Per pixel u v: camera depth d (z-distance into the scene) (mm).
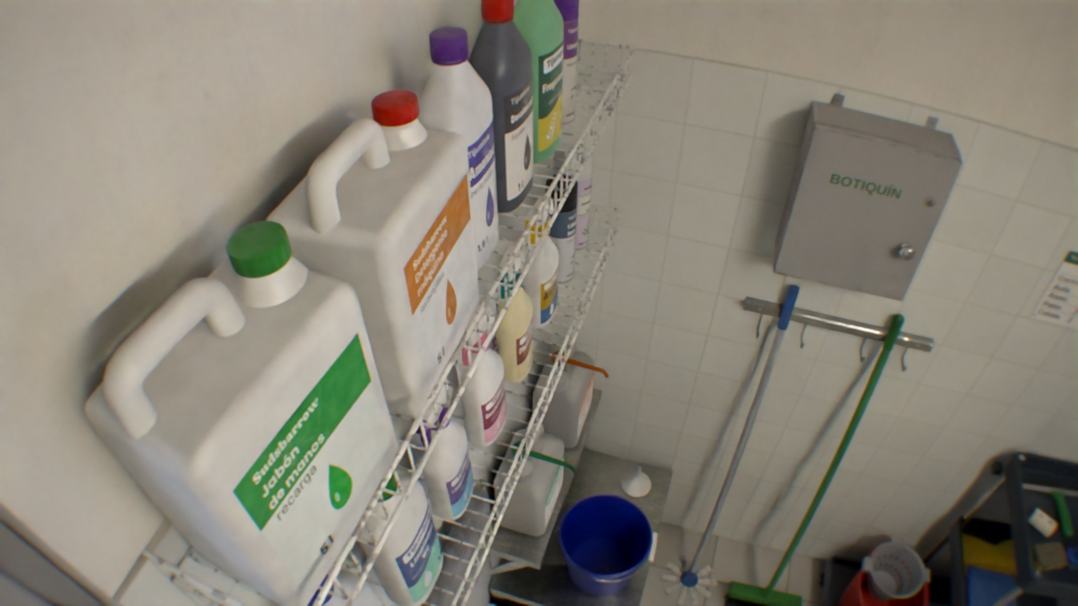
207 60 457
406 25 743
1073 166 1067
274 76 542
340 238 501
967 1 971
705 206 1458
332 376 454
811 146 1150
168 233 465
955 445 1675
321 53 600
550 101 945
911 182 1120
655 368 1866
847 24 1091
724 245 1510
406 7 731
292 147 596
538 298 1249
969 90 1076
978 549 1727
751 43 1185
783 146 1295
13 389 342
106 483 437
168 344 358
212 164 496
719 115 1300
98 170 383
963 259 1304
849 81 1163
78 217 375
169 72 423
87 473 416
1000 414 1544
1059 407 1454
